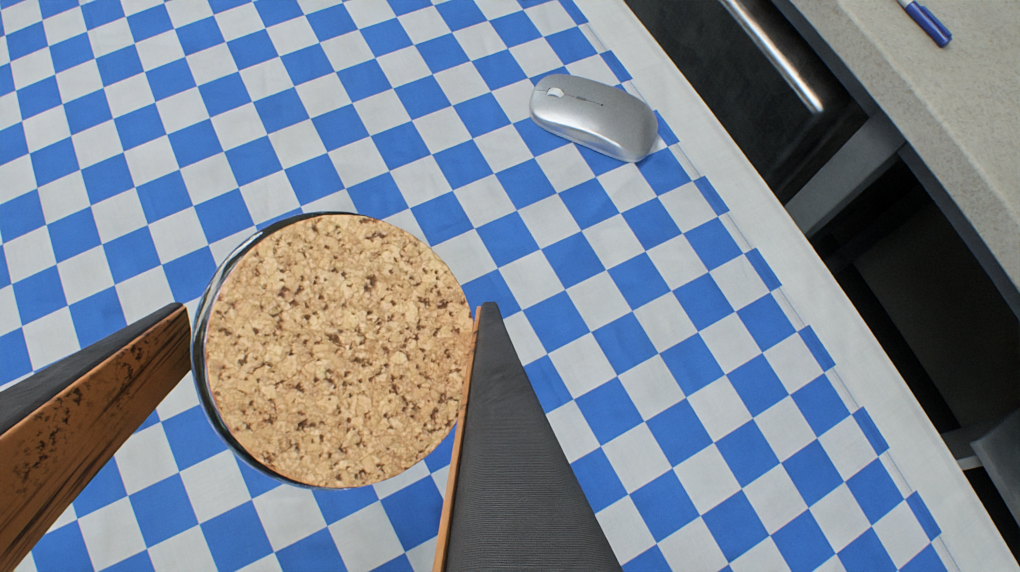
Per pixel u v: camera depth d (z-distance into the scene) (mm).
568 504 77
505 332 133
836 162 560
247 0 575
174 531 401
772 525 439
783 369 485
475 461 86
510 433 93
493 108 551
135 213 483
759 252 522
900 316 1267
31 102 513
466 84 558
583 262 503
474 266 493
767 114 608
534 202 519
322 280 142
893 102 450
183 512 406
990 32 467
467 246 499
